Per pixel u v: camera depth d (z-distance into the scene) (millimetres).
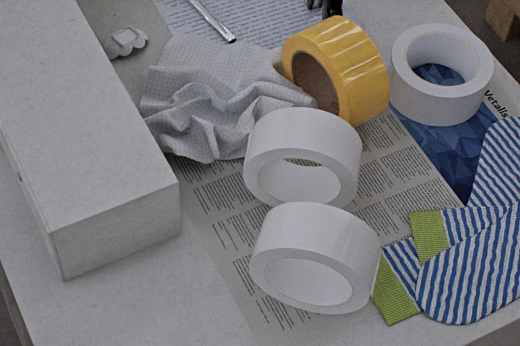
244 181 834
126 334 783
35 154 789
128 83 957
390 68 925
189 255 833
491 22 2220
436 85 903
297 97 883
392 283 817
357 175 810
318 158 785
